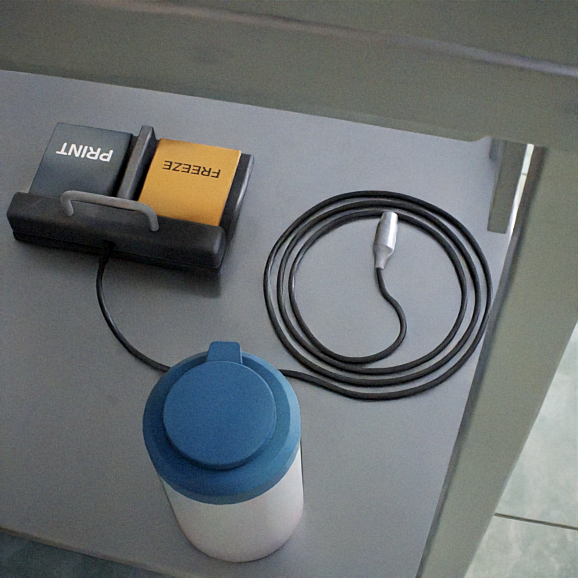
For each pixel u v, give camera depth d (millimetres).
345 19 270
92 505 891
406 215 1012
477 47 268
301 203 1029
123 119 1085
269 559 865
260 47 287
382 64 282
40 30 300
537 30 257
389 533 872
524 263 374
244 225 1019
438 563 696
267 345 958
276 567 861
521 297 393
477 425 497
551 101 278
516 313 404
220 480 716
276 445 726
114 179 1009
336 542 870
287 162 1052
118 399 937
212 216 985
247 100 436
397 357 949
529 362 434
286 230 1008
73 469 907
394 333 960
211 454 714
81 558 1041
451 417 920
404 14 264
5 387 945
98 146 1028
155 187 1003
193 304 980
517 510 1051
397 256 998
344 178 1041
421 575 731
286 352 954
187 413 729
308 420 923
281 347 957
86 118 1087
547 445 1083
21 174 1056
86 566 1037
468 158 1048
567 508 1050
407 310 970
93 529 881
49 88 1109
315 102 302
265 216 1023
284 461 726
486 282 978
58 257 1009
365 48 278
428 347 952
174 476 721
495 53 270
